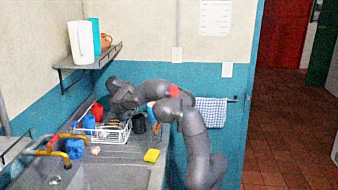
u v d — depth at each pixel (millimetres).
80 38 1412
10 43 1174
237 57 1952
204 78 2035
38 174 1384
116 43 1998
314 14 5650
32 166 1328
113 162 1583
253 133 3583
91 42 1513
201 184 1125
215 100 2023
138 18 1914
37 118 1395
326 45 4829
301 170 2912
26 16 1279
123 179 1602
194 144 1162
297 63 5950
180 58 1989
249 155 3143
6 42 1150
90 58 1531
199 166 1153
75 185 1500
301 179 2786
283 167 2954
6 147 827
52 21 1511
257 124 3800
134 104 1369
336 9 4602
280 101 4495
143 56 2016
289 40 5798
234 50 1935
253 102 4459
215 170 1191
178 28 1900
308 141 3416
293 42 5801
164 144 1749
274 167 2951
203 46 1945
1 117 1099
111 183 1622
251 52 1926
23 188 1267
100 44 1667
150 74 2064
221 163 1231
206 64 1993
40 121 1423
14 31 1198
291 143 3373
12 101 1198
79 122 1864
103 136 1763
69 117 1749
